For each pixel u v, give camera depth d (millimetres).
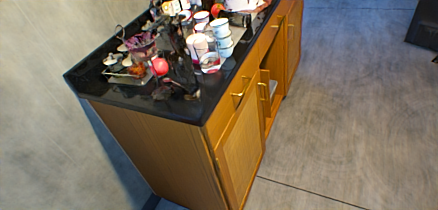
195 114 722
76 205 1011
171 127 827
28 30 750
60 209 950
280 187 1467
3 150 748
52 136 873
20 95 762
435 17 1876
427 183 1340
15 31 721
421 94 1768
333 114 1780
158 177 1239
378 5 2736
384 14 2586
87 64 921
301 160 1567
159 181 1276
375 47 2230
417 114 1657
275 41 1577
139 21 1110
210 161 884
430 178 1355
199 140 809
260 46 1097
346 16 2690
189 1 1308
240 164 1160
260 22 1044
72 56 886
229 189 1061
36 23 766
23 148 796
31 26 755
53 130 872
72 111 923
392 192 1339
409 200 1296
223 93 804
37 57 785
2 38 697
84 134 986
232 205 1140
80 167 996
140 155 1131
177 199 1363
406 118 1650
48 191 896
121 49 919
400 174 1398
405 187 1345
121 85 895
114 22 1018
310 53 2335
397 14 2544
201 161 910
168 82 845
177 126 805
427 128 1571
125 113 898
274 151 1649
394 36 2295
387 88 1863
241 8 1113
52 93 847
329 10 2847
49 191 899
